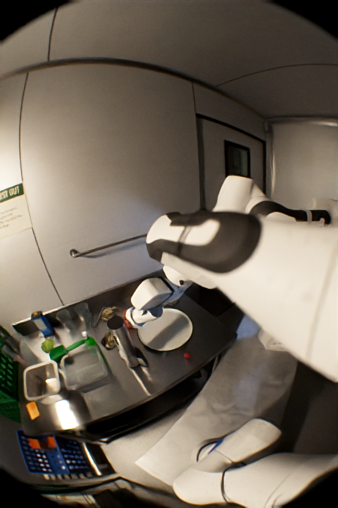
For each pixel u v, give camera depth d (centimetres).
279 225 10.3
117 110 57.3
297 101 64.2
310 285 6.8
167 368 54.0
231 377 56.5
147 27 18.3
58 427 25.1
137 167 75.8
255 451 11.1
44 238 61.1
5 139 32.8
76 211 66.6
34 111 35.2
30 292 62.6
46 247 62.9
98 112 53.0
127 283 92.8
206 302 160.8
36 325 65.3
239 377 55.6
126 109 59.3
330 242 6.6
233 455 11.8
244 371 57.8
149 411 71.7
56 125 45.2
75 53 24.2
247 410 40.5
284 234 9.6
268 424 16.0
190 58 44.0
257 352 65.6
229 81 64.7
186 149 87.2
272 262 9.3
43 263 63.9
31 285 62.3
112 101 53.6
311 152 106.8
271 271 9.2
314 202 33.9
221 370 60.6
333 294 5.3
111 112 56.3
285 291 8.2
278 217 30.8
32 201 52.5
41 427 22.0
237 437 15.9
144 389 45.8
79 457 31.8
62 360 53.4
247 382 52.5
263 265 9.7
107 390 44.2
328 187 106.6
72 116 47.3
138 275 99.0
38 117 38.0
